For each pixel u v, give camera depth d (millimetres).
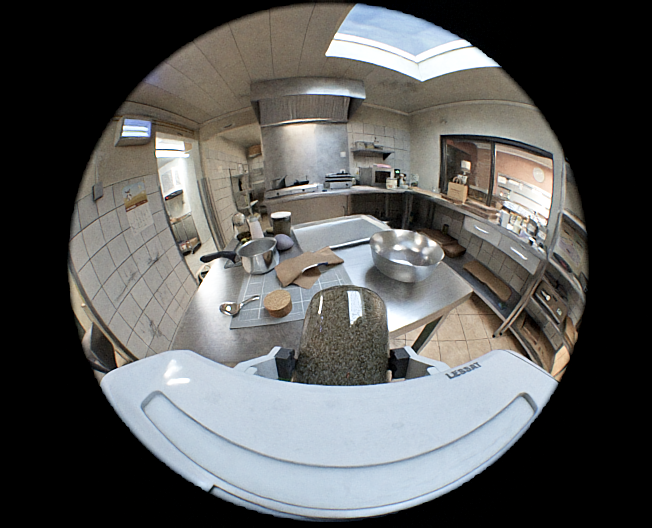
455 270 1345
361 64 628
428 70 484
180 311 1053
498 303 846
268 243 501
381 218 2292
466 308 1167
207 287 396
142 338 473
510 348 600
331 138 1892
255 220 610
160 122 437
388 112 1731
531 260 445
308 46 359
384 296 337
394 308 304
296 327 284
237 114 1332
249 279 419
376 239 435
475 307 1143
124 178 313
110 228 276
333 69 746
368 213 2696
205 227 3397
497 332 752
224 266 492
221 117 1257
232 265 493
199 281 1781
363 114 1728
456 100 758
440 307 285
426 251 402
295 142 1823
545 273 395
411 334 1086
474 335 897
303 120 1600
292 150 1880
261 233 648
